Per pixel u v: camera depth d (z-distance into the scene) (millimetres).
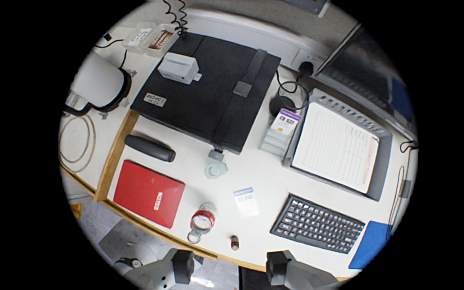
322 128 412
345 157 404
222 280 1003
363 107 455
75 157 386
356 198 409
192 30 389
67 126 399
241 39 377
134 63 442
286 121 379
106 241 498
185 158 406
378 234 389
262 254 376
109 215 1032
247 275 404
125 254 422
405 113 212
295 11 266
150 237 518
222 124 319
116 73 361
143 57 446
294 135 415
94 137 393
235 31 352
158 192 378
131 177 379
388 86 187
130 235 512
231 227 385
